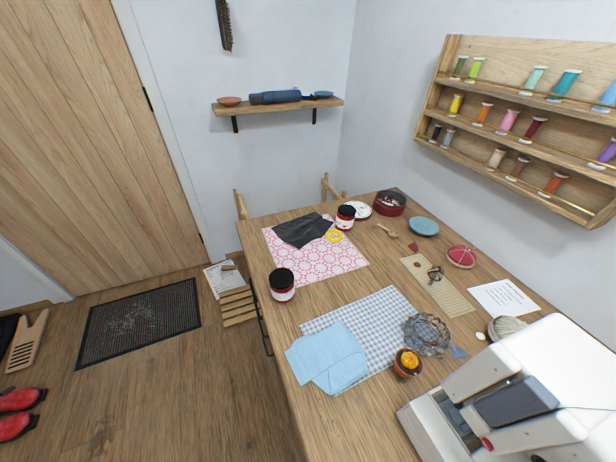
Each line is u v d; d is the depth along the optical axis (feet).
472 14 2.131
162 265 5.175
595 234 1.752
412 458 1.344
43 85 2.828
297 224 2.855
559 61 1.685
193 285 5.159
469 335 1.878
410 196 3.364
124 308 4.719
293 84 3.809
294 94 3.525
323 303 2.073
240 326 4.495
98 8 2.610
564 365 0.812
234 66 3.379
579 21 1.578
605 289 1.774
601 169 1.565
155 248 4.835
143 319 4.553
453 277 2.305
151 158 3.752
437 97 2.557
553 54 1.704
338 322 1.894
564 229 1.907
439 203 2.944
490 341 1.845
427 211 3.105
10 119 2.909
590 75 1.571
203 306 4.797
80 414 3.468
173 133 3.597
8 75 2.681
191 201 4.414
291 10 3.213
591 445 0.674
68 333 4.350
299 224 2.846
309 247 2.574
